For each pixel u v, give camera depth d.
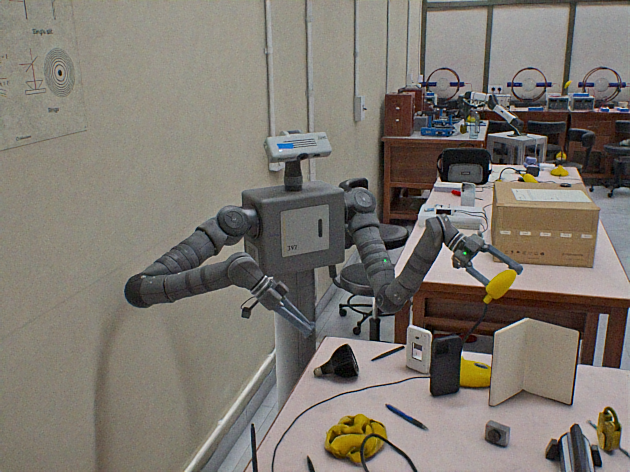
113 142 1.892
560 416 1.613
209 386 2.671
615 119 7.376
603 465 1.429
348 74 4.636
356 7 4.651
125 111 1.941
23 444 1.609
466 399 1.695
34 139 1.567
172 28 2.177
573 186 2.911
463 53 8.186
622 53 7.688
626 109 7.307
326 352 1.958
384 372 1.837
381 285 2.140
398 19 6.533
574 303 2.387
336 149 4.450
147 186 2.092
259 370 3.210
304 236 2.160
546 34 7.855
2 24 1.443
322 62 3.965
